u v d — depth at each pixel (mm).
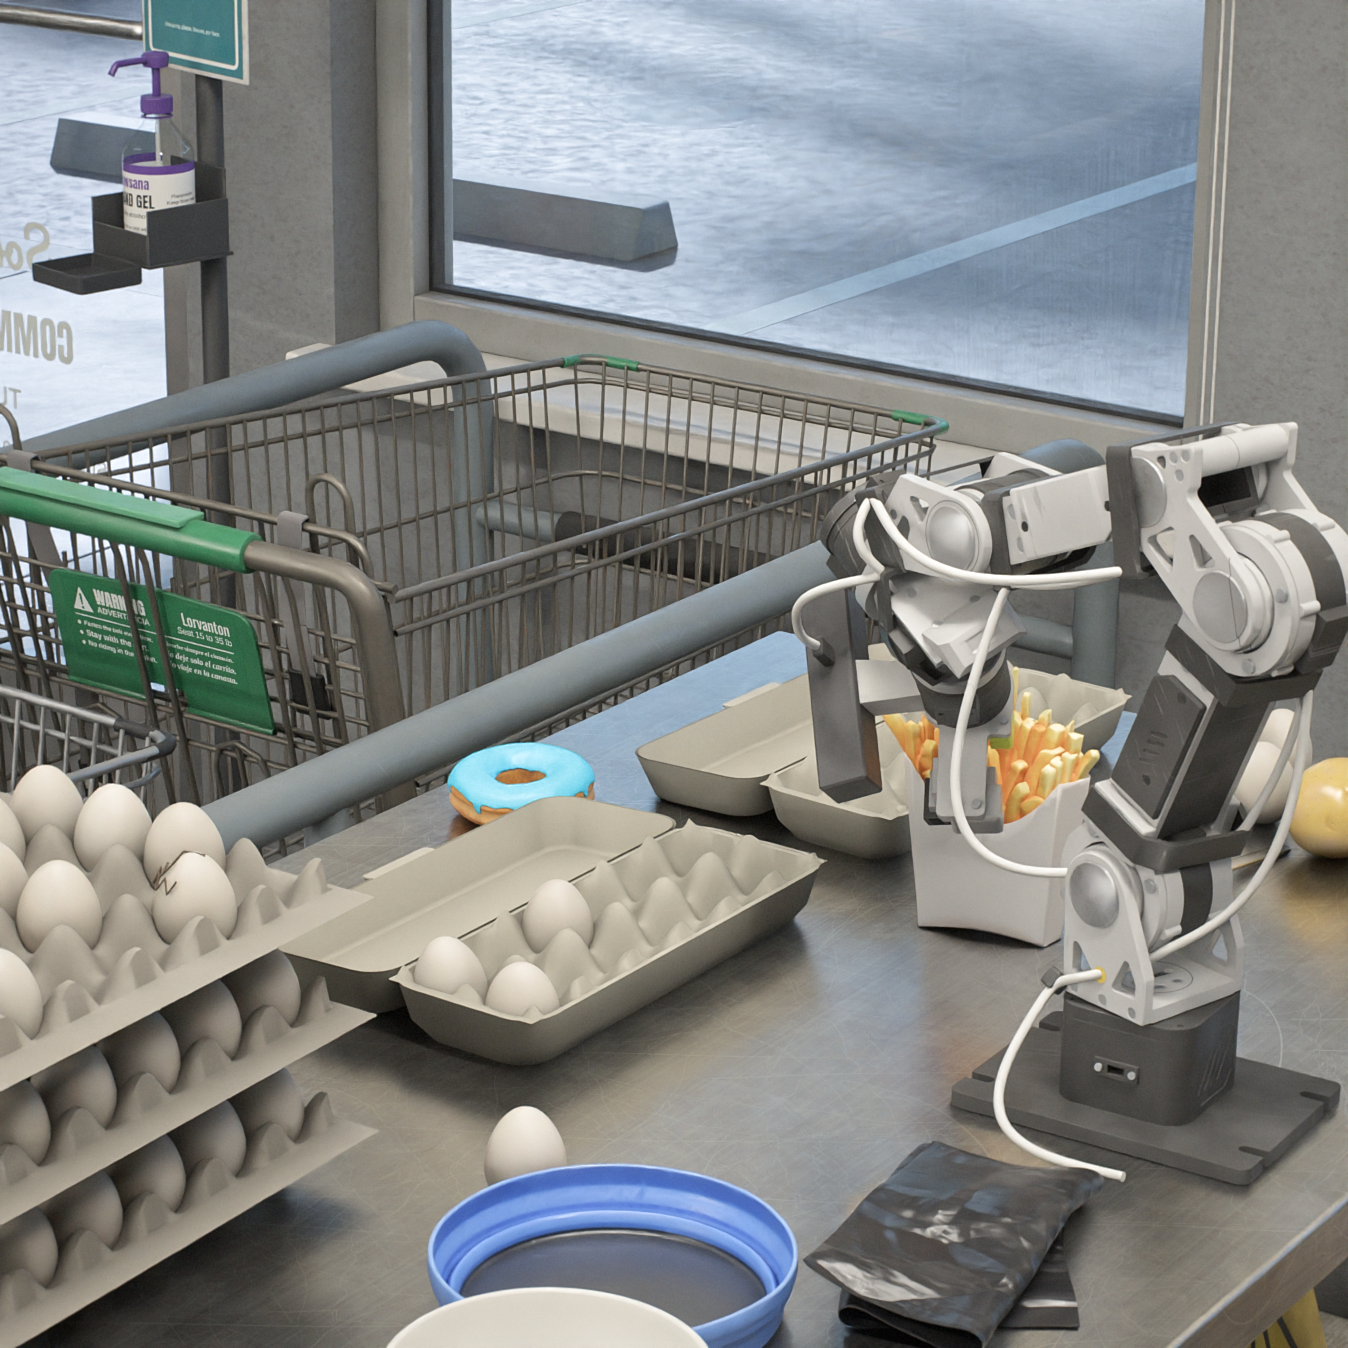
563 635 3976
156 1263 1853
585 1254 1860
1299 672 1904
